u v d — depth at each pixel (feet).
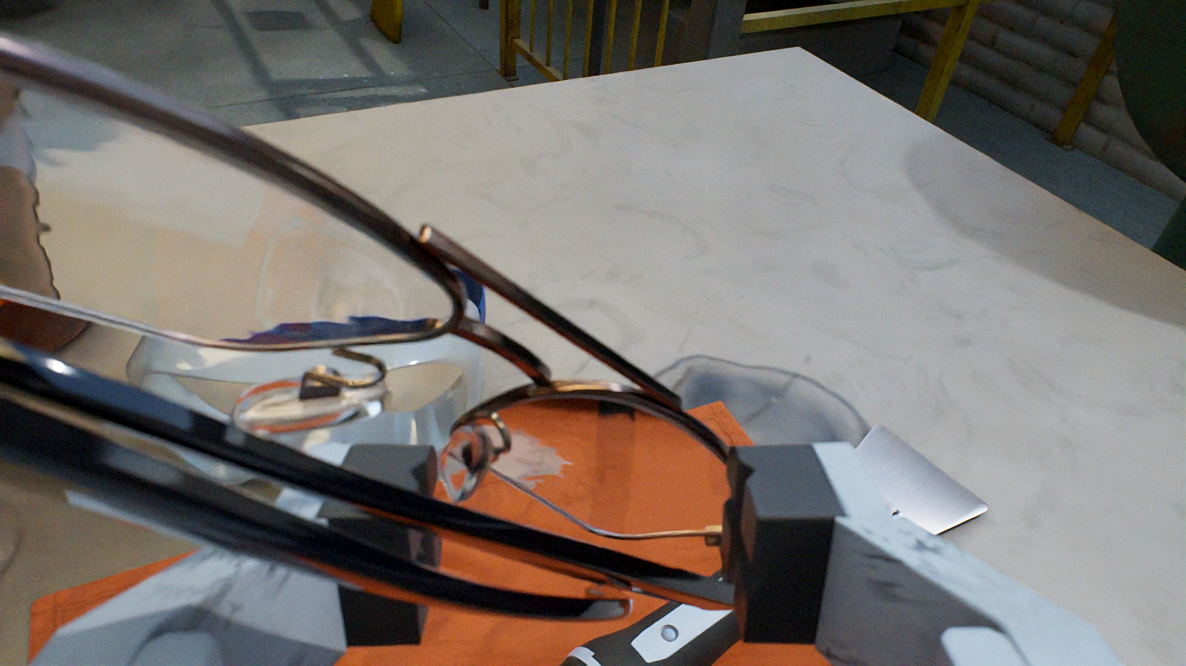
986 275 1.845
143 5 9.631
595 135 2.192
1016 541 1.276
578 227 1.842
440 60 9.206
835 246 1.880
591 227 1.847
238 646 0.249
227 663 0.247
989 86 9.674
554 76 7.986
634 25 6.584
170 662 0.210
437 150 2.051
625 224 1.870
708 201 1.982
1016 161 8.582
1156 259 1.966
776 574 0.288
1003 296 1.787
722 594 0.382
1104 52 8.280
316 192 0.174
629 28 10.514
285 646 0.268
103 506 0.166
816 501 0.286
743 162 2.151
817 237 1.902
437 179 1.945
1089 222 2.075
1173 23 2.115
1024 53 9.195
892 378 1.545
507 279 0.221
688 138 2.228
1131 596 1.217
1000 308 1.752
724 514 0.341
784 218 1.954
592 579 0.317
